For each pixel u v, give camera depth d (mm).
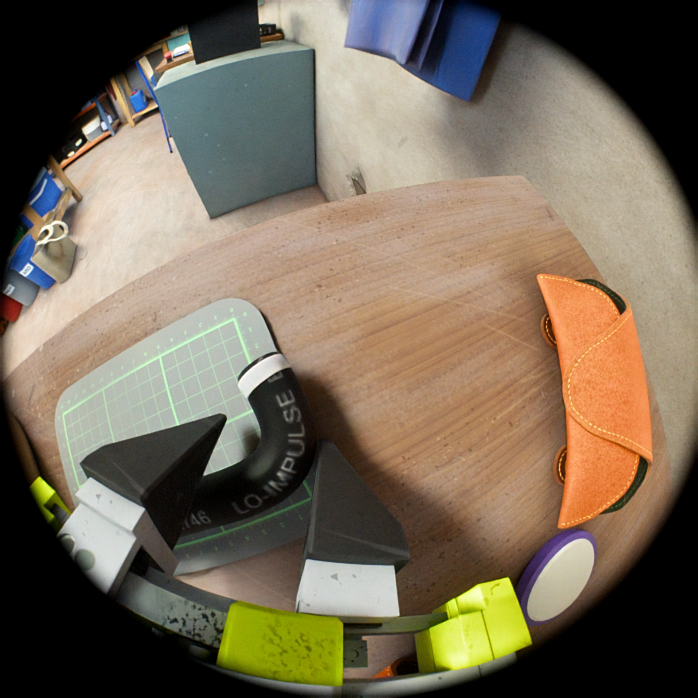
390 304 143
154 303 130
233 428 110
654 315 182
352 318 138
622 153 141
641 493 111
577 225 251
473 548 102
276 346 129
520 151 273
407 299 145
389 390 127
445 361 135
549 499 112
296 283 142
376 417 122
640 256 179
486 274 158
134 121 1601
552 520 107
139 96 1311
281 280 142
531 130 236
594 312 123
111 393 106
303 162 1063
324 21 412
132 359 114
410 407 125
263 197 1153
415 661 70
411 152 495
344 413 121
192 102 553
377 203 169
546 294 141
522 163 283
